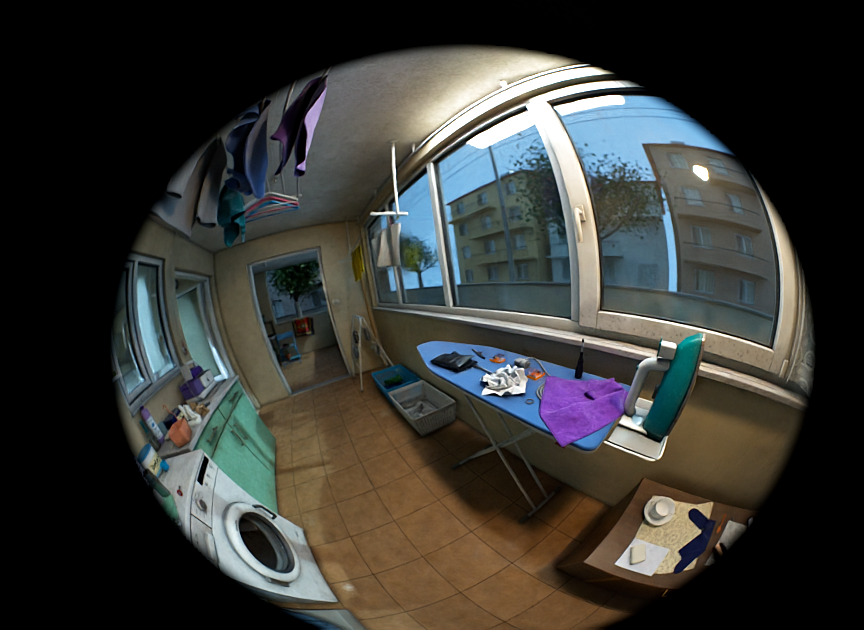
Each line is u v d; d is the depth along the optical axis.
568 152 0.389
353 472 1.163
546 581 0.351
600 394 0.510
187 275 0.687
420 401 1.971
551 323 0.818
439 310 1.468
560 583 0.314
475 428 1.576
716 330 0.314
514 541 0.642
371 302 2.721
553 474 1.017
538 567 0.452
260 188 0.359
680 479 0.390
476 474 1.146
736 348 0.247
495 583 0.394
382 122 0.484
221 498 0.226
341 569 0.396
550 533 0.647
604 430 0.390
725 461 0.228
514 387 0.590
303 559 0.330
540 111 0.297
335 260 2.247
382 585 0.352
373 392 2.305
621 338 0.600
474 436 1.506
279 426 1.620
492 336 1.059
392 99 0.286
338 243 2.189
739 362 0.247
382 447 1.433
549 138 0.389
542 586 0.324
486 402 0.593
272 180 0.632
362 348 2.814
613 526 0.352
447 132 0.635
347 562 0.458
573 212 0.491
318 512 0.769
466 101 0.374
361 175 1.100
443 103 0.385
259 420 1.174
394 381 2.244
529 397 0.575
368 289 2.644
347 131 0.477
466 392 0.668
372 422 1.753
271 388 2.081
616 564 0.192
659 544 0.178
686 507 0.253
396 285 1.940
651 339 0.510
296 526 0.560
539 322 0.864
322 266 2.205
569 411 0.444
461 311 1.272
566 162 0.424
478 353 0.915
